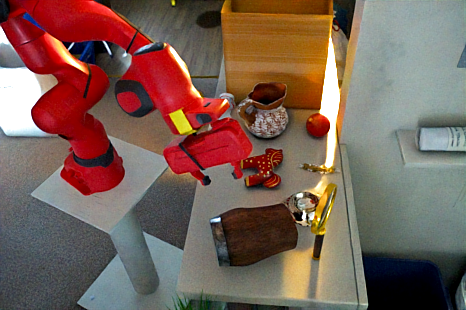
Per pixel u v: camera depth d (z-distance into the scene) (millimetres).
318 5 1302
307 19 1144
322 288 923
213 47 3421
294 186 1135
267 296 918
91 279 1991
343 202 1087
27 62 1067
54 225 2230
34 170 2532
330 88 1435
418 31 970
